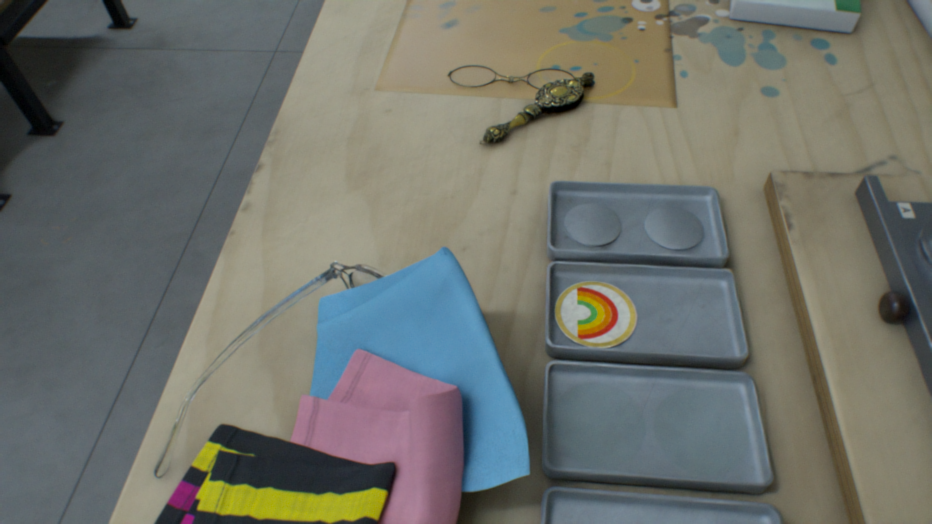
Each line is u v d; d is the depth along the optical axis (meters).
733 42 0.563
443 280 0.333
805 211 0.419
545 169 0.478
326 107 0.532
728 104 0.514
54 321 1.464
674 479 0.322
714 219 0.434
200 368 0.387
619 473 0.324
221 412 0.369
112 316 1.466
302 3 2.242
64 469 1.250
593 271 0.410
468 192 0.467
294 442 0.351
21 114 1.928
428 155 0.492
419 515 0.286
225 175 1.732
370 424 0.343
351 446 0.343
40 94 1.984
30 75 2.047
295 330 0.401
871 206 0.404
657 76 0.539
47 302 1.497
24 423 1.313
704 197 0.447
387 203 0.463
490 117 0.516
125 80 2.011
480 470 0.306
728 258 0.421
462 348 0.334
